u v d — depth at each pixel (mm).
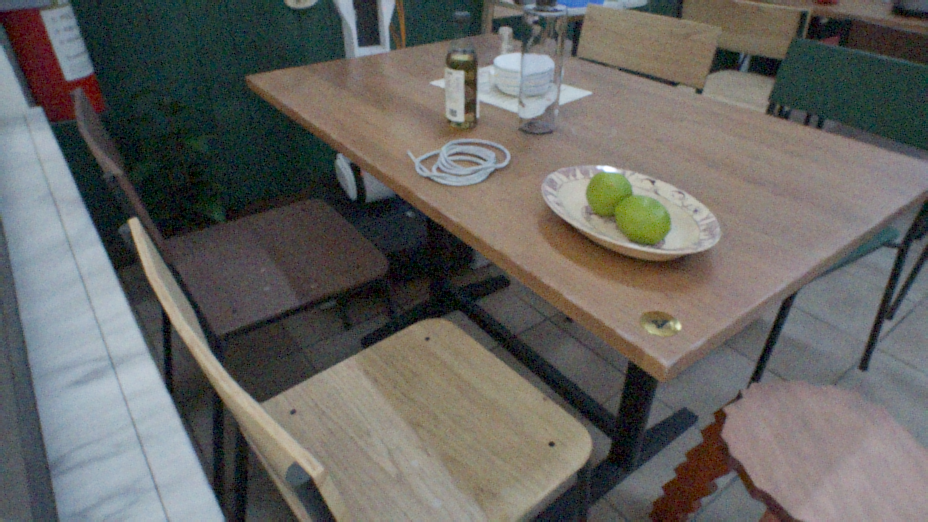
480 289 1832
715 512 1244
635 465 1275
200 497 435
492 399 910
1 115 1109
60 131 1721
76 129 1744
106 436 482
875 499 771
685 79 1660
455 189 870
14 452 409
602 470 1261
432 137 1041
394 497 766
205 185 1761
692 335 596
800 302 1857
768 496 780
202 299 1120
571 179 826
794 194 860
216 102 1956
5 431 424
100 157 839
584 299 646
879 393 1532
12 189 856
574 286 666
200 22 1818
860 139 1811
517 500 763
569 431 858
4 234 757
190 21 1804
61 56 1390
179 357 1636
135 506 429
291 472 401
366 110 1158
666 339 591
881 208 825
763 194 859
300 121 1153
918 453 833
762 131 1071
